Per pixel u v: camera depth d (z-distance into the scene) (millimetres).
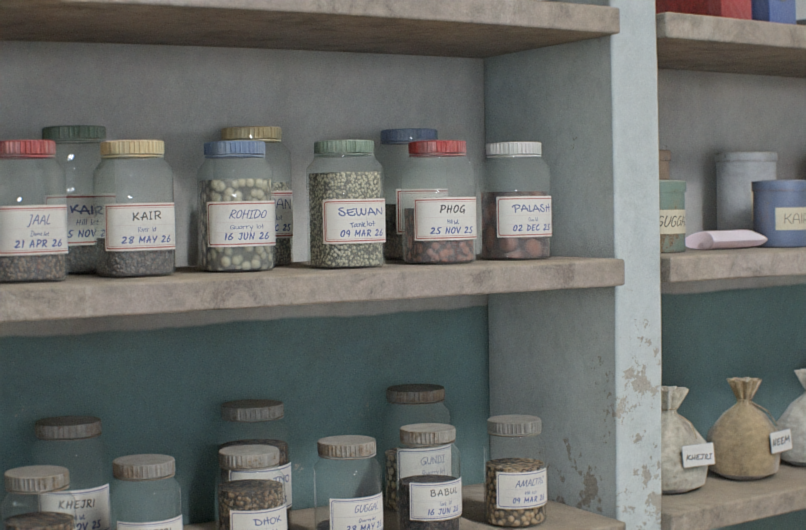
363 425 1915
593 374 1795
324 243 1586
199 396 1786
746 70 2209
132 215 1469
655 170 1774
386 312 1929
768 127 2313
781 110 2329
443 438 1669
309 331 1867
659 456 1792
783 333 2345
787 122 2337
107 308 1377
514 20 1627
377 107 1912
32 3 1350
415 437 1669
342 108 1884
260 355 1830
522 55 1909
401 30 1656
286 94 1839
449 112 1974
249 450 1557
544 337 1890
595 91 1767
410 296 1563
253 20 1535
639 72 1756
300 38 1713
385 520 1785
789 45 1874
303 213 1857
